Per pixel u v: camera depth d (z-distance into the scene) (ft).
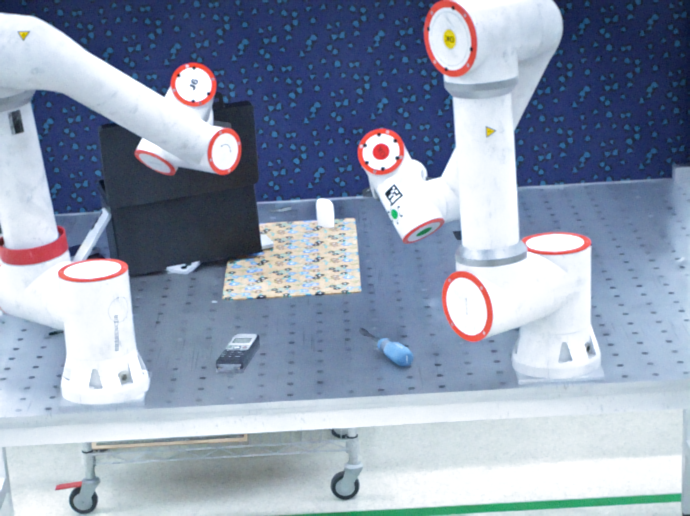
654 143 13.342
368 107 13.253
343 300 11.312
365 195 10.826
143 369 10.045
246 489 15.485
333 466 15.819
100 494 15.581
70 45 9.247
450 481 15.372
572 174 13.437
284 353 10.490
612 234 12.253
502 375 9.946
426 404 9.800
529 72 9.429
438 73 13.153
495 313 9.318
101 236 12.988
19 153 9.668
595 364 9.844
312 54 13.105
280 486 15.498
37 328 11.186
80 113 13.284
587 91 13.196
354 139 13.346
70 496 15.149
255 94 13.221
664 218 12.525
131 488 15.657
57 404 9.965
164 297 11.636
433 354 10.333
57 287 9.819
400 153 9.978
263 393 9.922
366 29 13.033
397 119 13.286
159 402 9.896
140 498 15.451
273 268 11.986
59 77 9.235
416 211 9.943
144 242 11.978
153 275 12.045
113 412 9.827
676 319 10.607
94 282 9.635
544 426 16.349
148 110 9.682
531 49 9.099
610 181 13.455
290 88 13.203
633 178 13.445
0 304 10.189
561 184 13.467
